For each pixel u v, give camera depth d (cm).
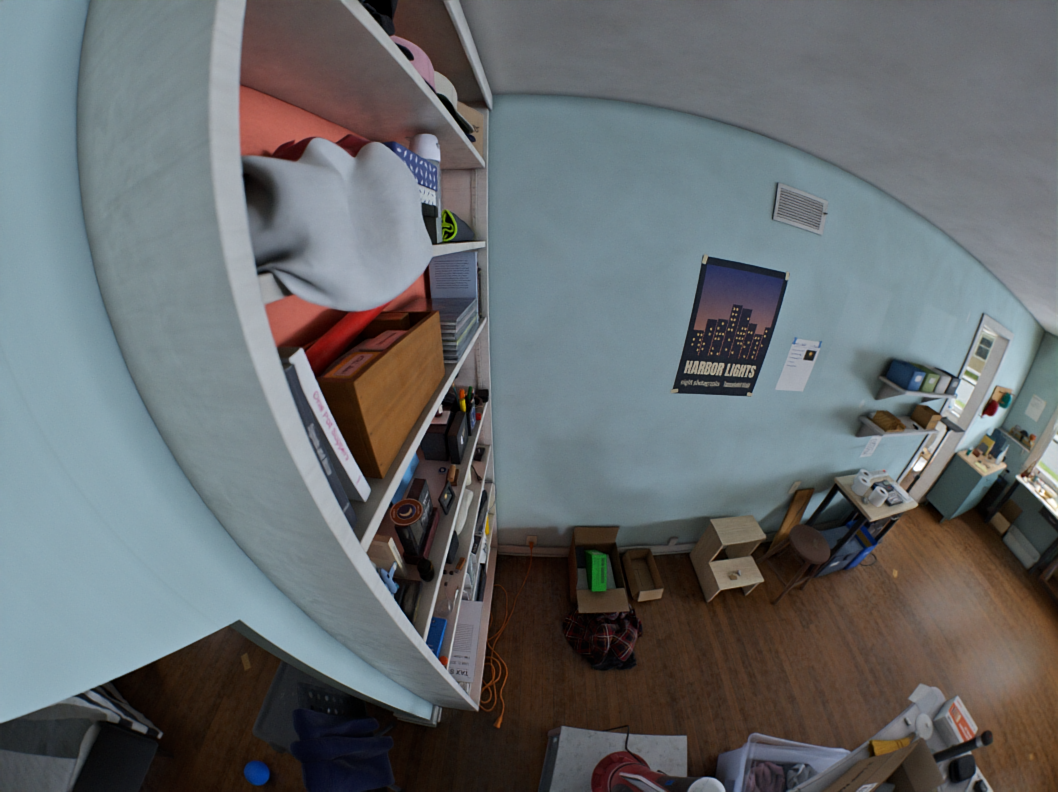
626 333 115.3
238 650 102.8
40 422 7.4
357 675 50.9
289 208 14.9
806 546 131.8
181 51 5.5
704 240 95.4
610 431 138.6
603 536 175.2
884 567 133.6
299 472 19.4
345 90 29.0
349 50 20.3
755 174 80.8
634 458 146.2
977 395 115.8
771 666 105.5
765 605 139.9
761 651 115.0
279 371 17.2
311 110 32.2
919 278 84.1
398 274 28.5
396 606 34.5
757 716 84.1
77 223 8.5
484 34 44.4
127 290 12.4
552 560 186.4
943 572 103.2
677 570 173.8
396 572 55.3
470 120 69.9
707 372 121.2
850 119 40.7
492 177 90.4
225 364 15.1
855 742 48.4
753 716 84.9
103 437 13.4
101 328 12.9
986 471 104.1
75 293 9.9
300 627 37.5
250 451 18.9
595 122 79.4
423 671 52.0
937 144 25.7
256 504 22.6
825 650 101.7
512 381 128.3
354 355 40.3
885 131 36.2
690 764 72.8
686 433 137.5
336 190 17.6
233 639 107.1
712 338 113.6
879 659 80.4
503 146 85.1
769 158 76.8
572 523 173.3
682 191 88.0
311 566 27.7
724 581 143.7
